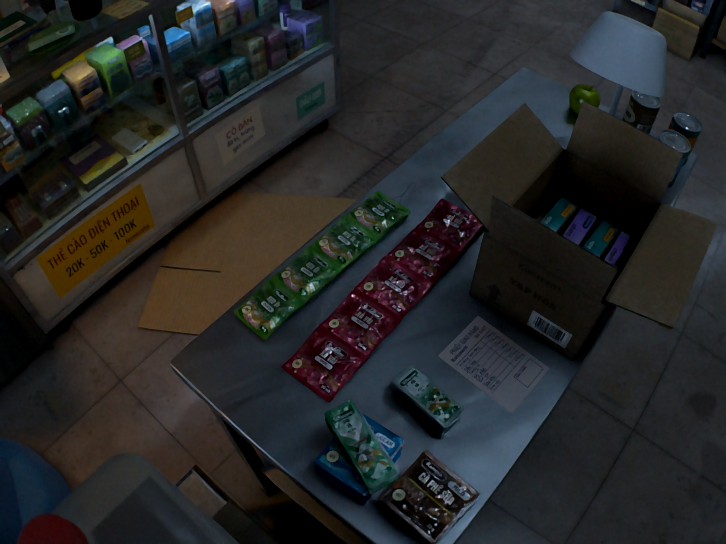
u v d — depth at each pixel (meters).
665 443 1.533
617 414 1.601
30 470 1.298
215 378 0.850
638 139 0.831
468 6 3.189
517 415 0.813
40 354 1.718
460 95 2.573
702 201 2.175
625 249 0.923
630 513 1.408
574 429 1.578
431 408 0.768
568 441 1.555
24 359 1.619
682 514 1.389
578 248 0.674
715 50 3.090
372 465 0.667
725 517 1.367
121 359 1.717
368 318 0.904
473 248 1.008
